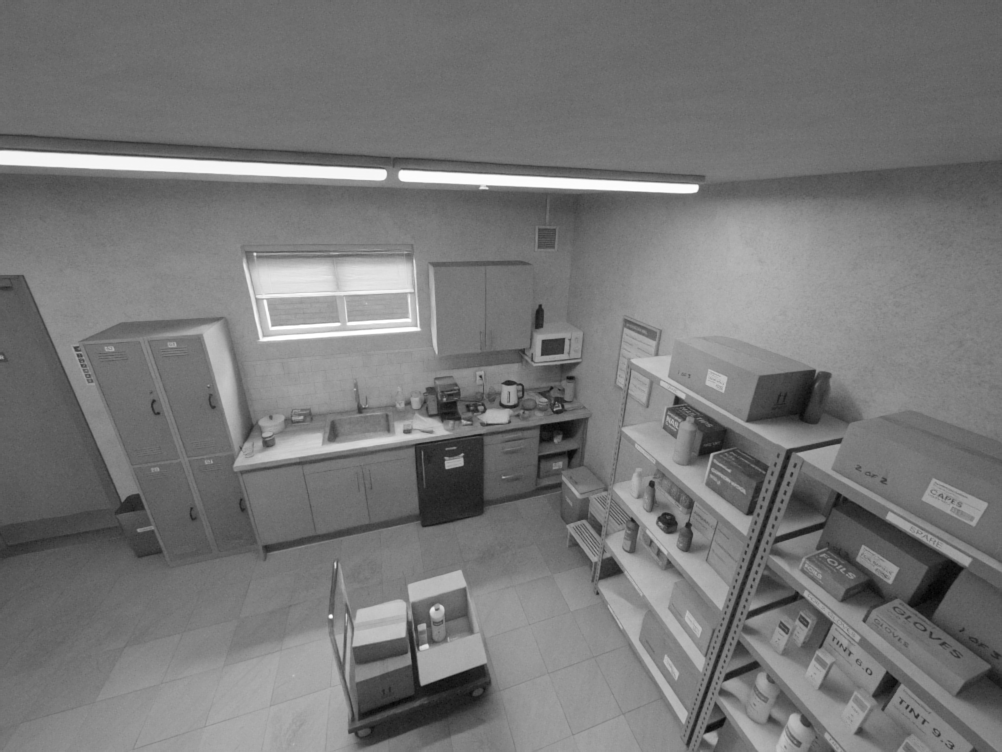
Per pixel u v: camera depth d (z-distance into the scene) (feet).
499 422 10.472
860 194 4.636
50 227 7.768
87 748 6.358
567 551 10.255
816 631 5.243
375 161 4.129
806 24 1.166
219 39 1.346
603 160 4.112
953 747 3.856
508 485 11.399
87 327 8.528
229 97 2.046
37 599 8.745
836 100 1.900
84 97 2.098
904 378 4.413
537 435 11.065
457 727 6.704
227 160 3.769
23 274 7.895
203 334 7.952
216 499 9.251
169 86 1.880
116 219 8.033
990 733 3.097
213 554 9.731
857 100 1.894
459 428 10.259
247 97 2.040
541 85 1.762
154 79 1.781
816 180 5.071
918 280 4.217
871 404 4.737
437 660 6.428
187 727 6.638
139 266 8.427
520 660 7.729
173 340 7.814
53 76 1.766
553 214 10.846
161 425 8.305
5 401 8.966
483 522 11.165
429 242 10.096
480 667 7.089
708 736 6.387
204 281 8.889
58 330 8.391
